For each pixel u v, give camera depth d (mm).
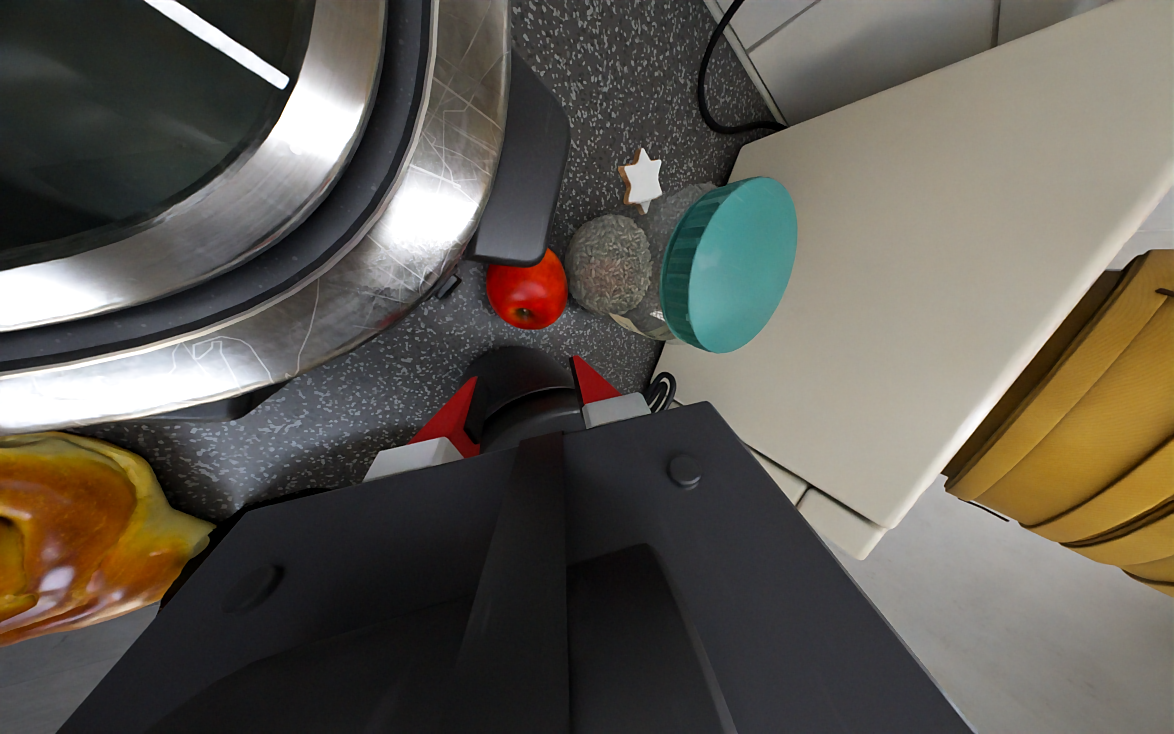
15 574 132
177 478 175
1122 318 135
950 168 157
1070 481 147
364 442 223
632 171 236
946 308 152
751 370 241
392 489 50
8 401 53
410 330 208
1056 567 376
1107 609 346
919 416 156
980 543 429
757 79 267
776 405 220
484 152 75
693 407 59
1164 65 111
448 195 74
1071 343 145
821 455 192
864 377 177
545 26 178
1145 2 116
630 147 236
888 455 164
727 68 251
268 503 202
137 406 62
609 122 219
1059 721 363
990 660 410
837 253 197
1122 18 120
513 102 95
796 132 232
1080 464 142
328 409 201
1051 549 381
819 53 233
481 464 53
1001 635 405
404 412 229
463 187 75
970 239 148
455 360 233
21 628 141
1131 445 130
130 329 51
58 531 134
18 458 127
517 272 173
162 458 168
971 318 144
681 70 231
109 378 58
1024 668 387
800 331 212
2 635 139
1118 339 133
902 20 197
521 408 148
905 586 487
